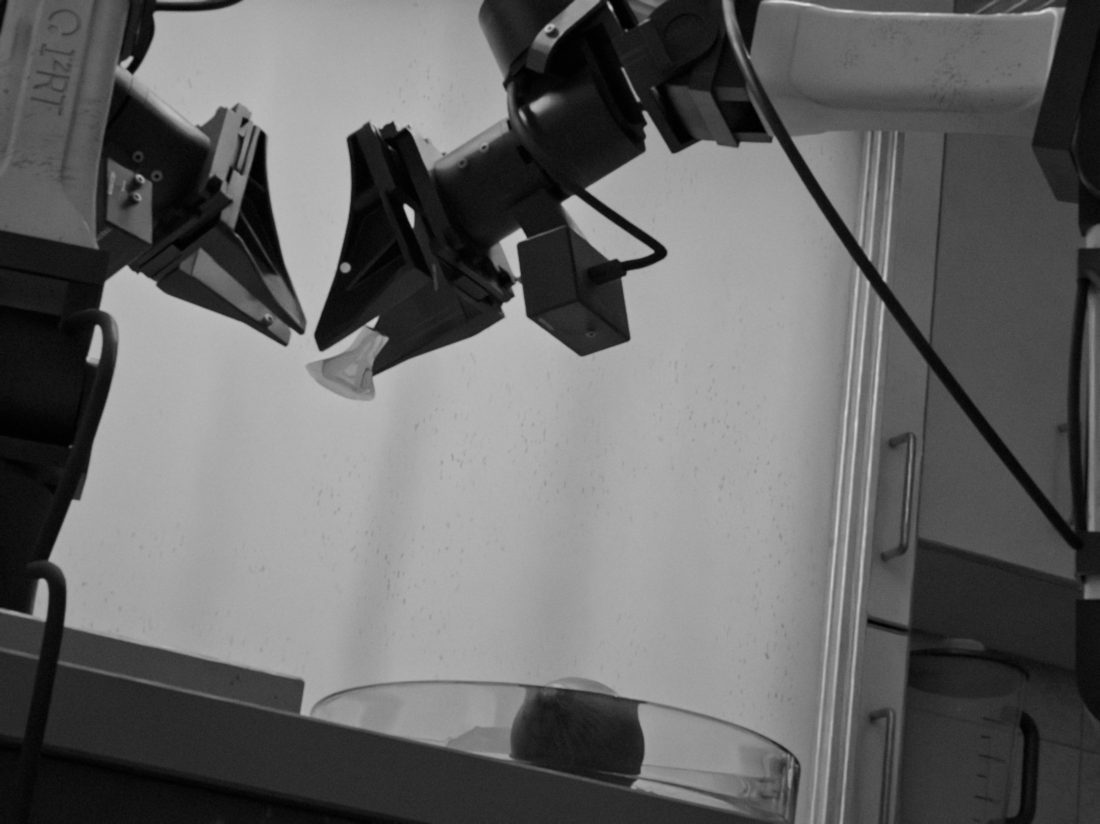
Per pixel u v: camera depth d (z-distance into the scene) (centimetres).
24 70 101.0
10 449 93.4
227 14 223.1
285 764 85.4
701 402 237.3
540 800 89.5
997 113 132.6
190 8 135.6
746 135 140.5
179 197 139.5
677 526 232.7
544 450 226.6
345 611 212.9
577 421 229.8
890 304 115.8
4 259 96.7
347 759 86.4
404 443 220.9
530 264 135.7
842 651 231.3
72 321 95.0
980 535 305.0
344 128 226.4
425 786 87.6
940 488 304.0
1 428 95.4
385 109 228.6
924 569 310.9
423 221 142.3
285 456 215.8
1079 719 347.9
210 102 220.2
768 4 136.5
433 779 87.8
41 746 77.5
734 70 135.6
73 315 95.0
